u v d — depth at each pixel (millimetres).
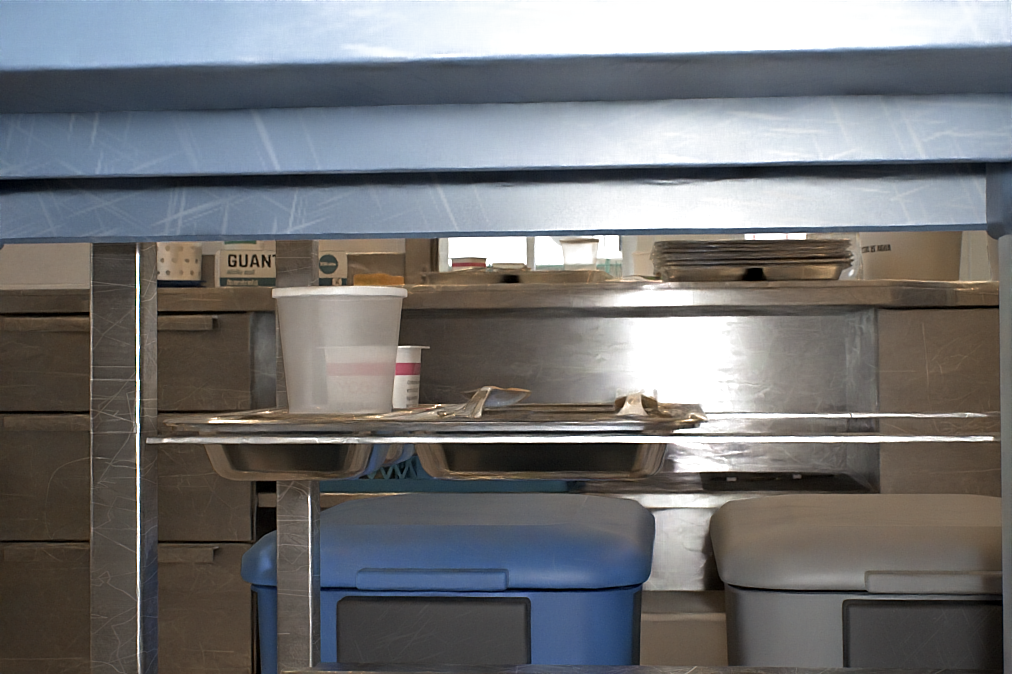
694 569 3434
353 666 1122
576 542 1263
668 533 3440
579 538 1273
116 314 767
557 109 519
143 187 647
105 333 768
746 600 1266
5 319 2905
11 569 2932
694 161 514
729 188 626
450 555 1261
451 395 3487
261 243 3434
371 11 335
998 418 2875
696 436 747
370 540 1279
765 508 1482
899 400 2891
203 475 2902
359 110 524
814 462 3414
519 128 520
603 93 504
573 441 752
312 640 1122
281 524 1125
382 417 891
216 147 529
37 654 2925
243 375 2898
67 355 2929
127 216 648
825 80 483
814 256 2843
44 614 2925
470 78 476
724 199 626
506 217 634
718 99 514
